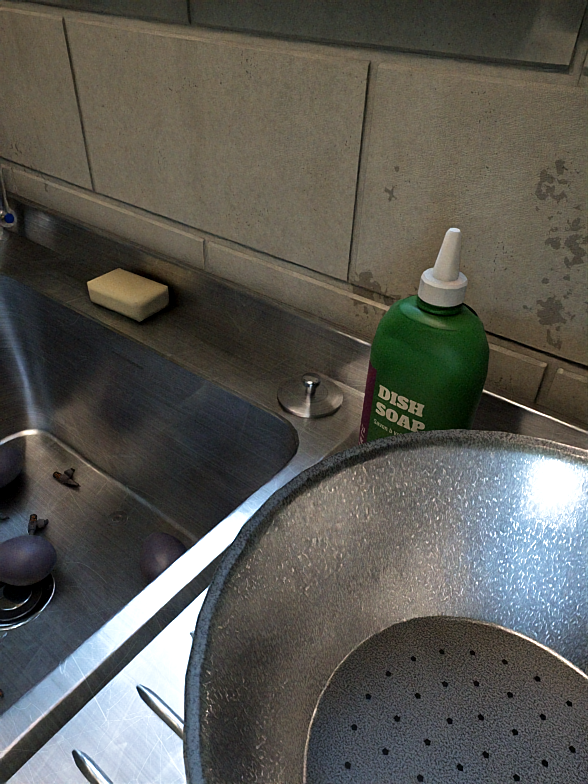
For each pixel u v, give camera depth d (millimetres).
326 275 584
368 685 307
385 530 316
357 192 519
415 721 294
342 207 532
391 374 395
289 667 275
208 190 628
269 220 594
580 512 307
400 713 297
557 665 321
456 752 284
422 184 474
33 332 821
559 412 491
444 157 453
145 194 697
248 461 630
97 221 784
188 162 628
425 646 326
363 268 548
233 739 210
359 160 501
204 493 717
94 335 720
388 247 521
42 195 839
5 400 899
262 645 254
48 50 686
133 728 339
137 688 357
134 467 805
